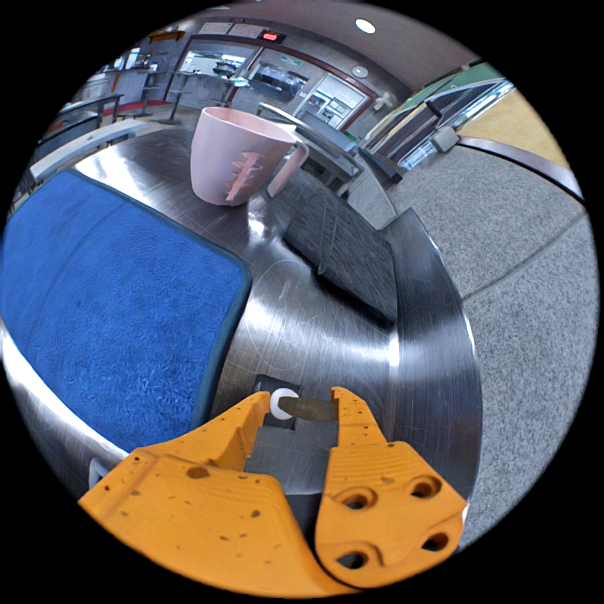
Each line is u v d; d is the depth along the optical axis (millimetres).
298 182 255
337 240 197
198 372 78
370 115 2064
